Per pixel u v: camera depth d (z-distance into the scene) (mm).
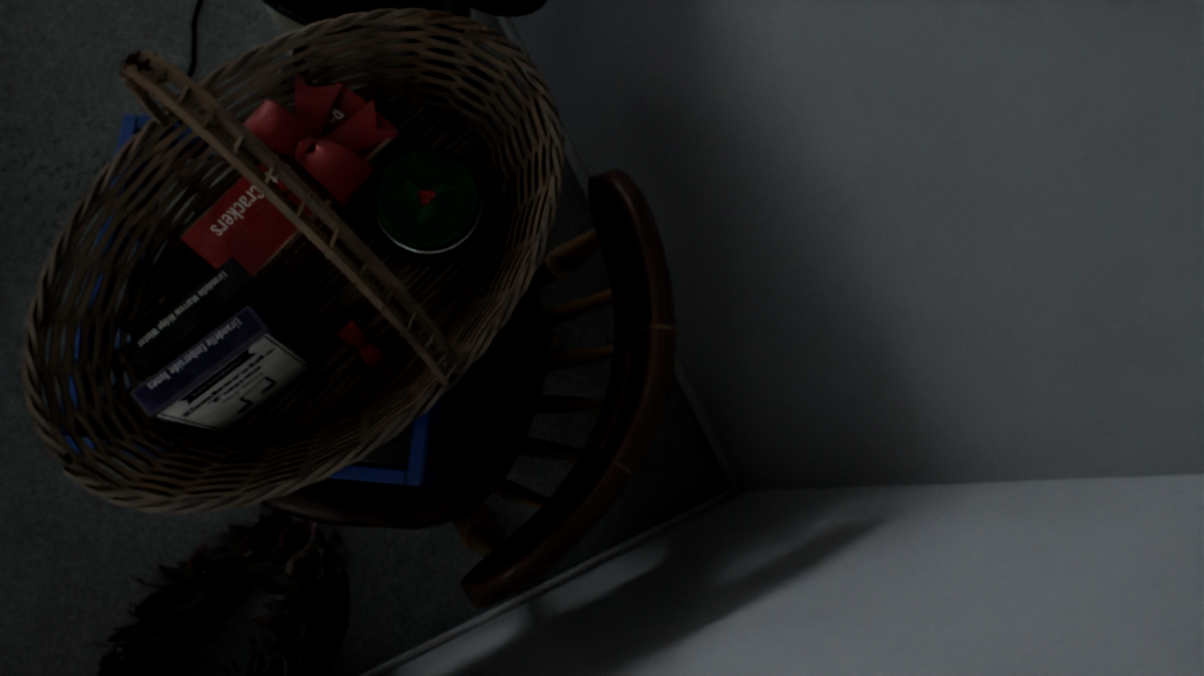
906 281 802
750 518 1253
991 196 648
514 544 824
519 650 1093
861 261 861
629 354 874
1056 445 702
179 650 1430
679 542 1346
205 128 560
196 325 661
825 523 978
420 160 821
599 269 1674
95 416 776
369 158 809
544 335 1179
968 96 626
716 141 1056
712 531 1300
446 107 909
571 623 1107
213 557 1422
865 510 947
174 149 815
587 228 1687
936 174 697
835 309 955
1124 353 592
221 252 776
